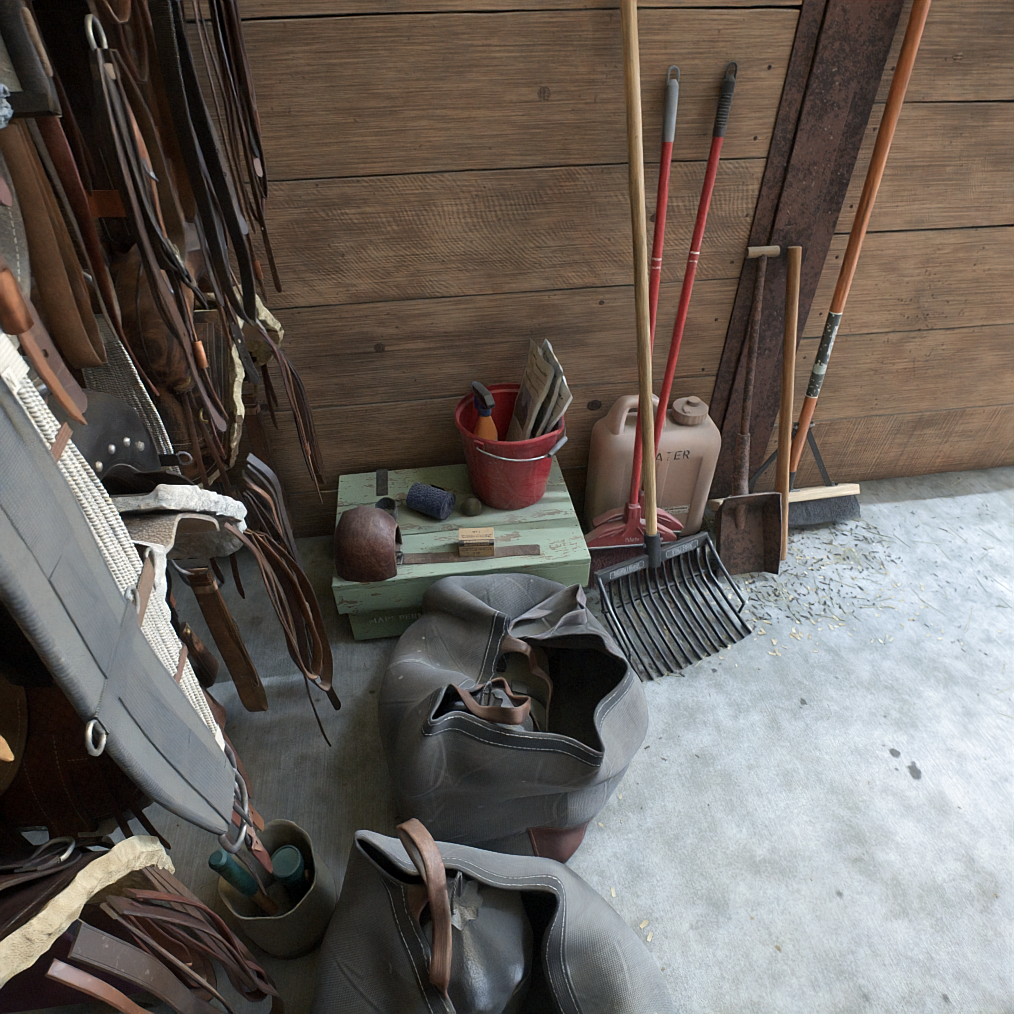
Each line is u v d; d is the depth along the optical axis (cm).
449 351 166.9
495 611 134.2
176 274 78.5
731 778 142.2
